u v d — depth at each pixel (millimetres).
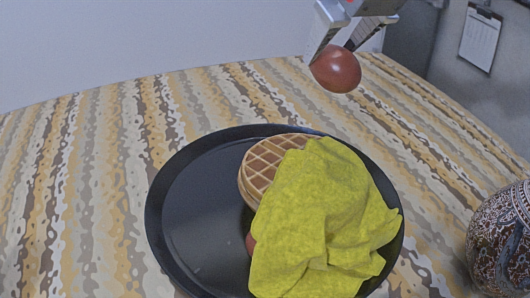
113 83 800
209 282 360
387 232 407
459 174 536
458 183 515
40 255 355
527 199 256
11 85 647
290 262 337
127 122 641
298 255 334
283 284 349
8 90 649
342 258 345
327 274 369
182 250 397
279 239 340
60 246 375
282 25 899
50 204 437
